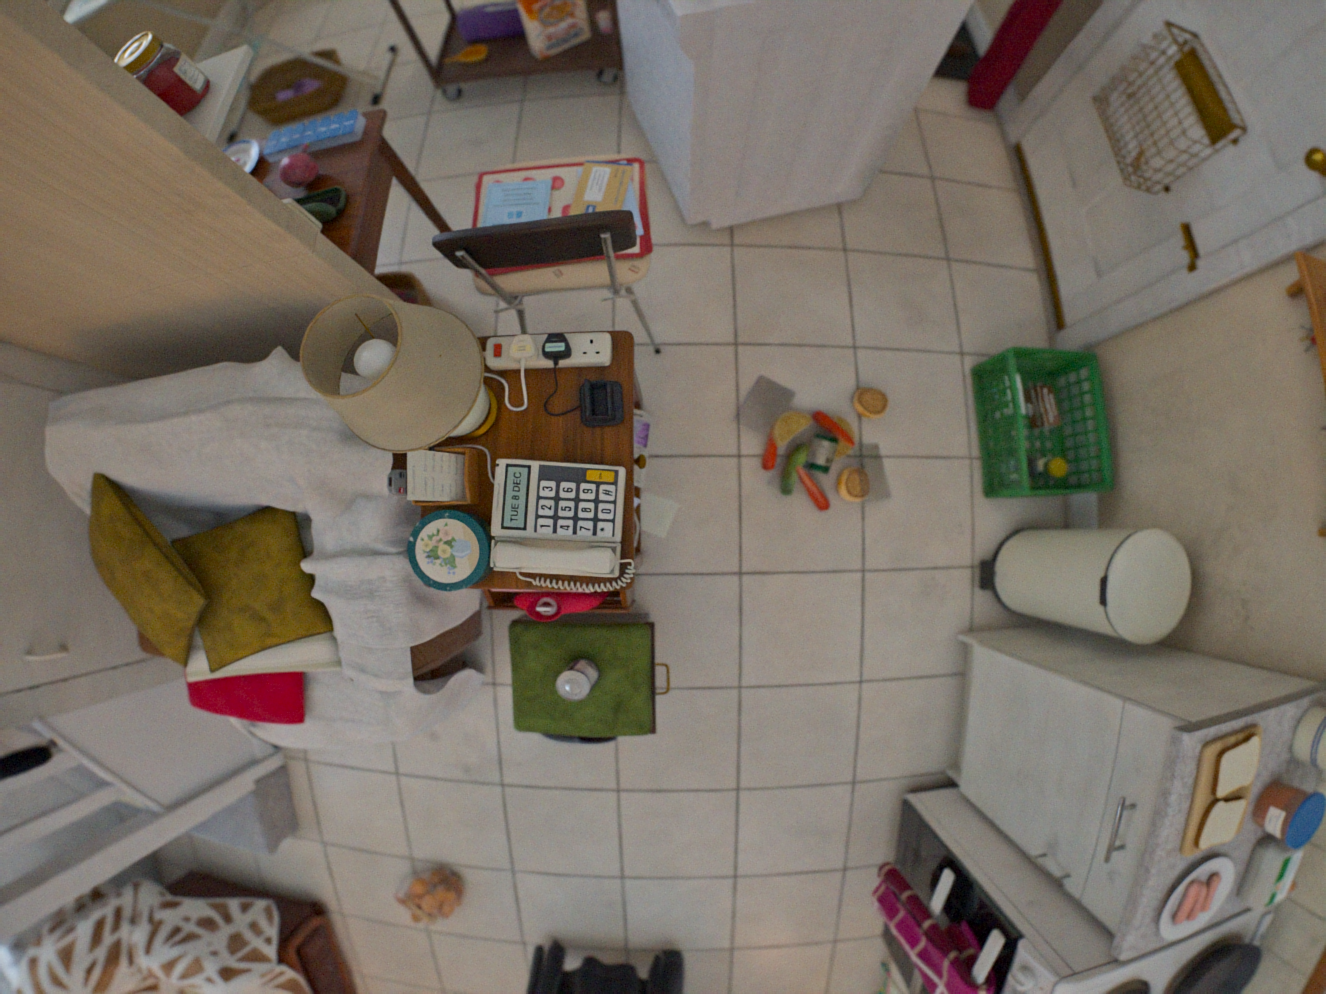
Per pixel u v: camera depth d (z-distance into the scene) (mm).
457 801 1526
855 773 1527
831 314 1579
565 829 1522
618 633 1270
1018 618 1542
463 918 1507
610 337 942
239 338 890
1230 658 909
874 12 770
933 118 1609
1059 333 1547
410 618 976
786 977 1494
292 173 743
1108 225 1255
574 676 1152
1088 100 1171
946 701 1534
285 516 939
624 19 1131
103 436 649
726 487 1560
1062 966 644
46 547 784
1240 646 884
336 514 853
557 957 1342
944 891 1009
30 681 702
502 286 1100
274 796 1432
